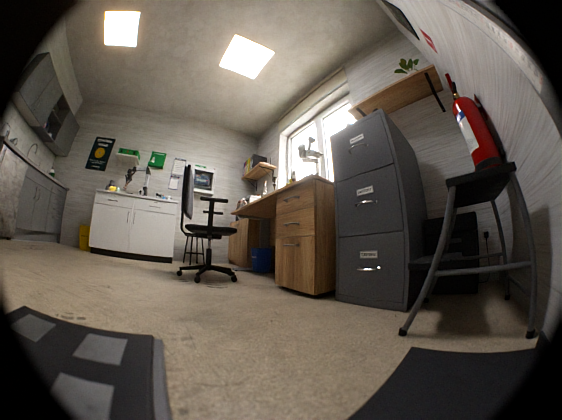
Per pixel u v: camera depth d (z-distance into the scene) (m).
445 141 0.883
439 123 0.908
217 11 1.001
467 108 0.399
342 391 0.211
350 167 0.926
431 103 0.940
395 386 0.180
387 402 0.146
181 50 1.430
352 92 1.634
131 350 0.182
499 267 0.198
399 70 0.983
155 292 0.749
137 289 0.711
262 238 2.366
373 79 1.421
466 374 0.111
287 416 0.156
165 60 1.505
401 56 1.093
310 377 0.269
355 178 0.892
